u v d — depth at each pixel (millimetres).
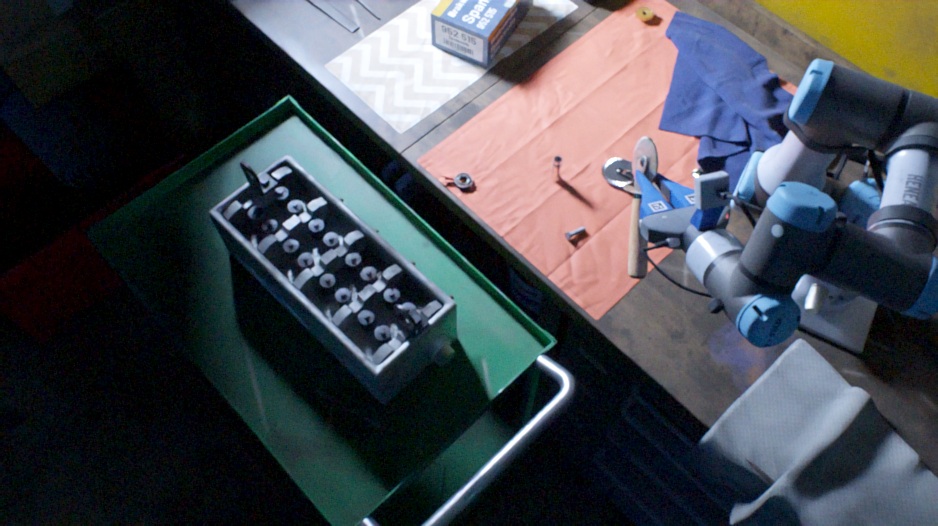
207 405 2039
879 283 746
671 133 1379
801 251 761
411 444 1186
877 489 1080
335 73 1439
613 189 1320
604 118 1394
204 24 2084
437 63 1454
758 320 787
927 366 1171
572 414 1653
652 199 981
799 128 928
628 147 1363
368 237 1228
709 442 1134
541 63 1457
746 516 1145
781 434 1117
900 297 745
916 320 1207
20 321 1990
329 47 1472
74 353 2106
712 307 838
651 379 1164
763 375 1160
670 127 1383
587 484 1949
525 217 1290
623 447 1443
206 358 1251
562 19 1513
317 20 1505
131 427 2008
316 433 1193
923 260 741
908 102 848
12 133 2071
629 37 1490
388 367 1113
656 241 940
